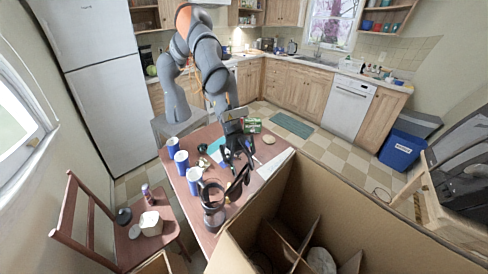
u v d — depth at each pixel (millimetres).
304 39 2624
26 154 551
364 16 1745
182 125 1100
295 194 454
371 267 297
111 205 1373
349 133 2011
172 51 813
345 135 2134
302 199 435
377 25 1555
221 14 2562
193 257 1120
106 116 1415
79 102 1164
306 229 456
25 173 481
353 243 325
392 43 1598
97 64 1200
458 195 428
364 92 1694
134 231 828
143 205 975
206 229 552
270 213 482
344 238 345
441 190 481
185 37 611
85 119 1287
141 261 716
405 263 238
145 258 728
